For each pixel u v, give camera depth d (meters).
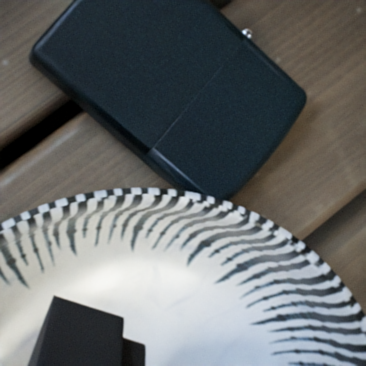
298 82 0.205
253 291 0.186
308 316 0.179
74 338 0.052
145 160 0.190
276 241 0.159
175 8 0.185
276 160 0.204
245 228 0.159
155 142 0.184
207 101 0.187
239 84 0.189
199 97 0.187
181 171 0.186
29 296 0.181
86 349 0.051
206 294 0.190
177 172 0.186
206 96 0.187
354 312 0.162
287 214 0.205
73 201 0.148
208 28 0.187
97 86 0.181
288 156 0.205
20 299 0.180
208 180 0.187
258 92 0.190
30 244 0.171
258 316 0.189
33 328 0.184
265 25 0.203
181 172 0.186
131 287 0.188
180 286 0.189
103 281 0.186
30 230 0.152
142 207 0.157
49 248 0.176
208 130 0.187
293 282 0.173
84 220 0.169
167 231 0.179
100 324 0.054
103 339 0.053
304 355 0.186
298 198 0.206
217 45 0.187
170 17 0.185
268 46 0.203
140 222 0.175
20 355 0.184
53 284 0.182
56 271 0.181
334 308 0.166
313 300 0.172
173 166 0.185
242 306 0.190
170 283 0.189
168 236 0.180
